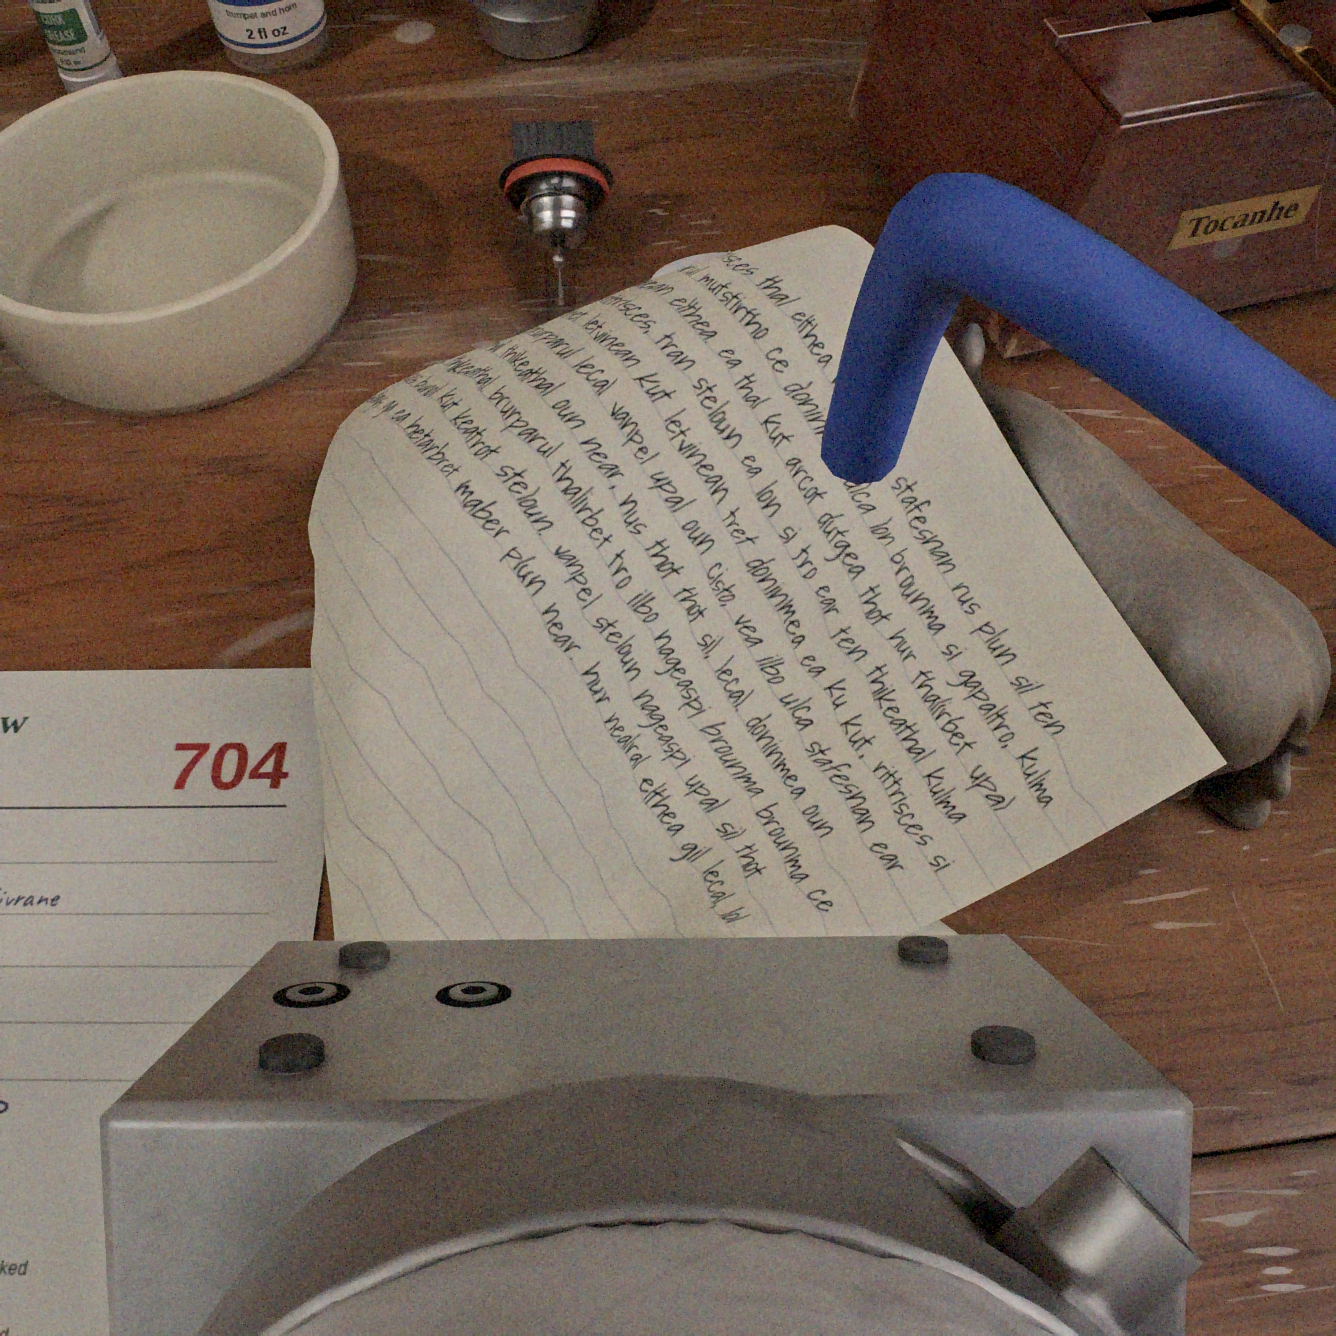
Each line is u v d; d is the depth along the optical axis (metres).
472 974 0.140
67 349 0.294
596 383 0.222
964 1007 0.127
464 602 0.206
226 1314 0.077
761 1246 0.063
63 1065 0.229
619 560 0.218
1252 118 0.270
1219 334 0.053
